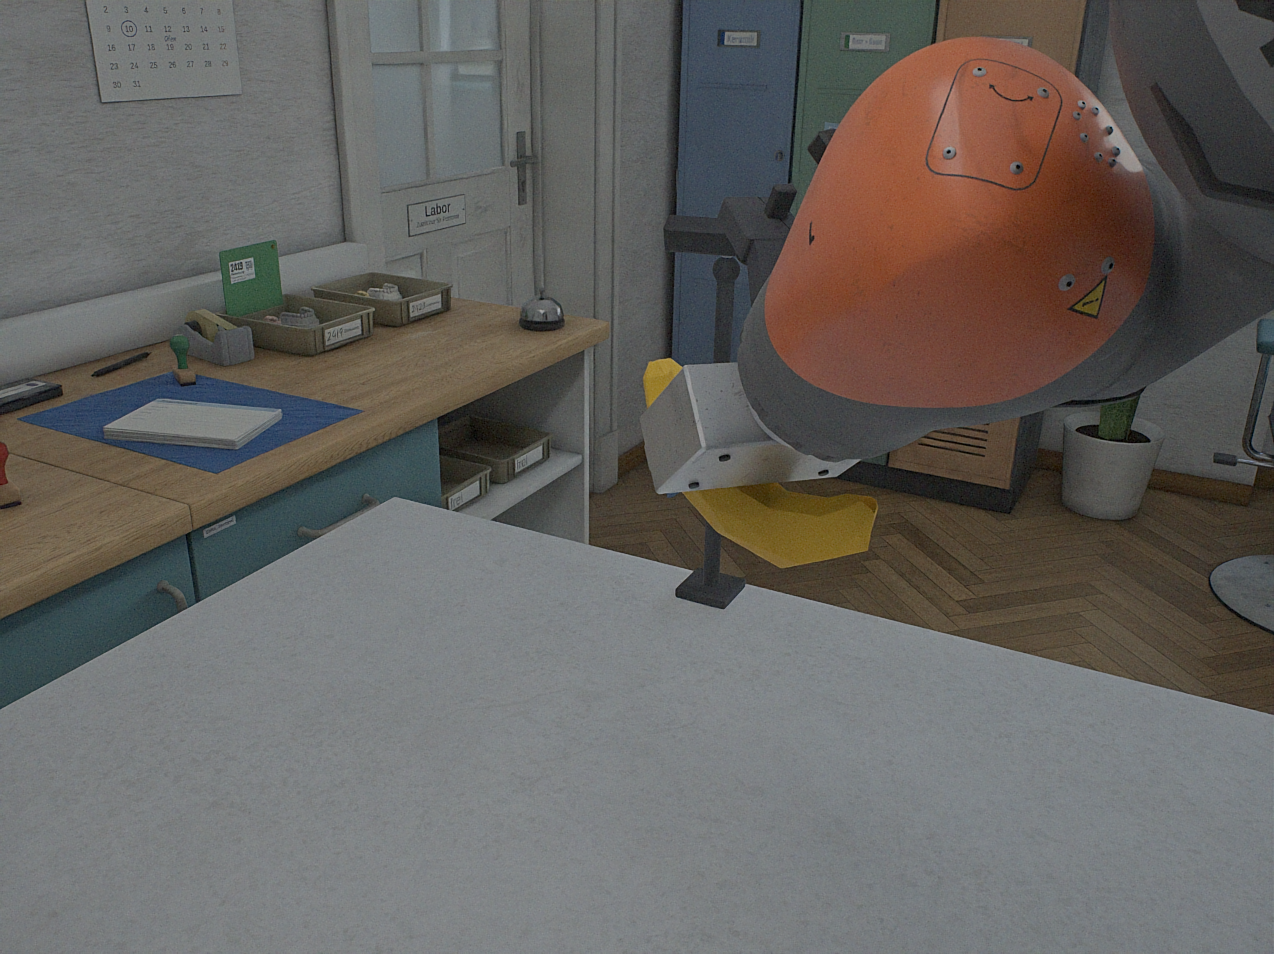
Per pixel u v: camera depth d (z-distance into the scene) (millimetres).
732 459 571
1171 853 859
